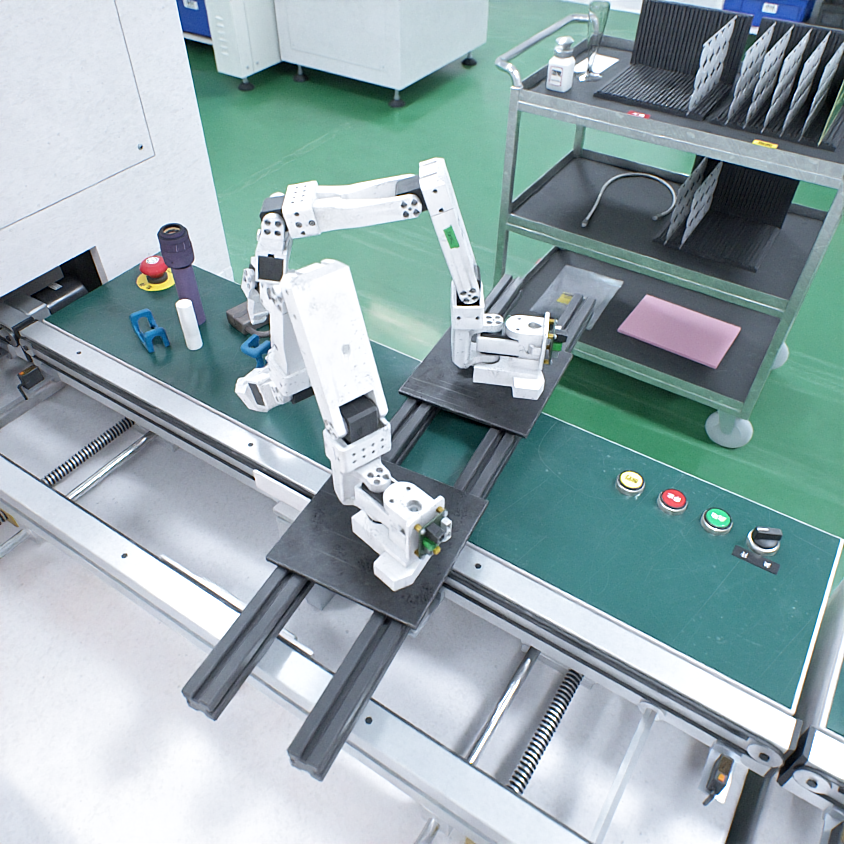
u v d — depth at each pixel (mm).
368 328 2464
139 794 669
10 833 645
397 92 3798
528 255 2796
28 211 940
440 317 2510
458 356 818
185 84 1067
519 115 1791
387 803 664
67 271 1144
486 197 3125
